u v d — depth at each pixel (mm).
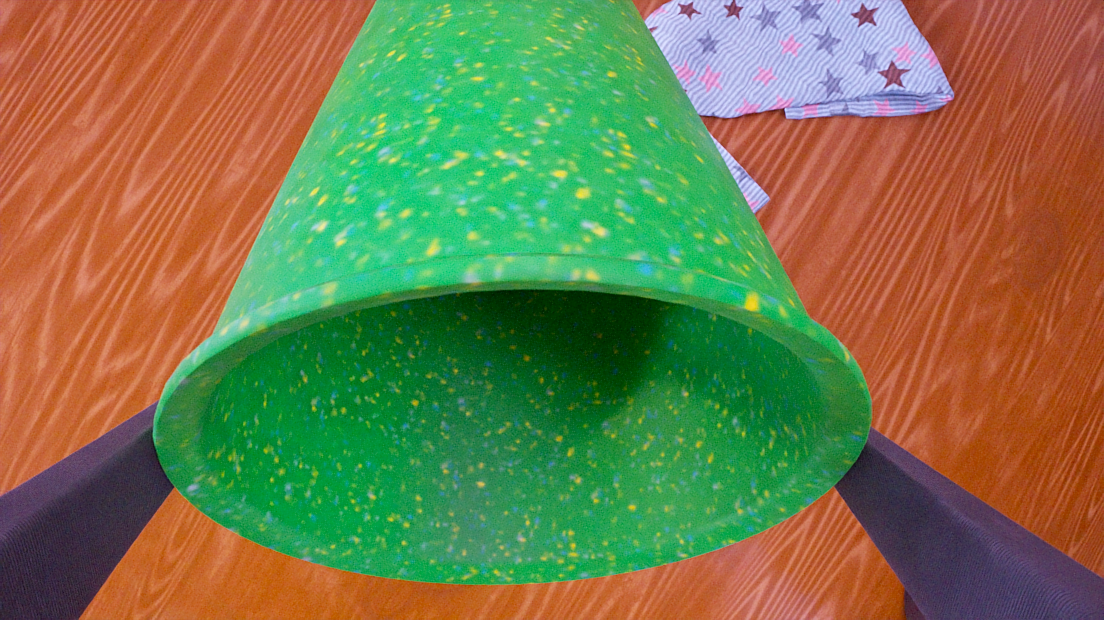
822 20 352
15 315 335
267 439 101
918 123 360
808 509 351
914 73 345
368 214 66
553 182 67
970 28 363
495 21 91
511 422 132
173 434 75
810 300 354
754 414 105
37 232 337
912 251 357
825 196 356
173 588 335
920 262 357
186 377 64
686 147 82
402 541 117
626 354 131
